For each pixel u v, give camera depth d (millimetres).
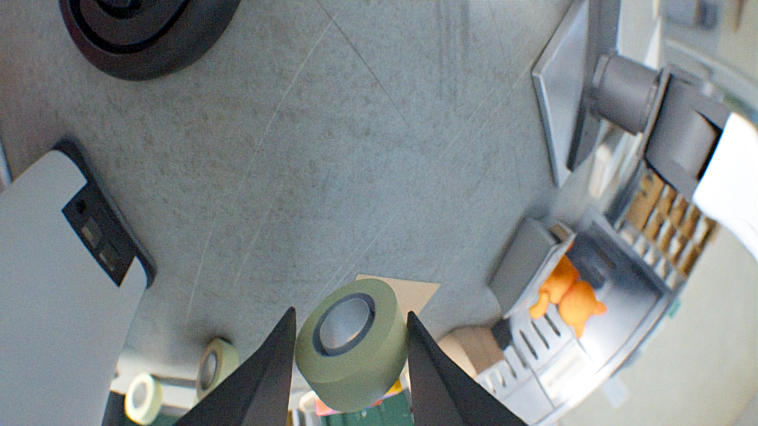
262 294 154
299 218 132
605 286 319
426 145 139
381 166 135
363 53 97
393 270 197
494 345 432
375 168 134
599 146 266
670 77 71
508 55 123
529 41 122
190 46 54
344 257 165
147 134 71
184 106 75
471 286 293
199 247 113
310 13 80
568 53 125
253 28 74
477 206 196
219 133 89
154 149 76
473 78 125
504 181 193
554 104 149
